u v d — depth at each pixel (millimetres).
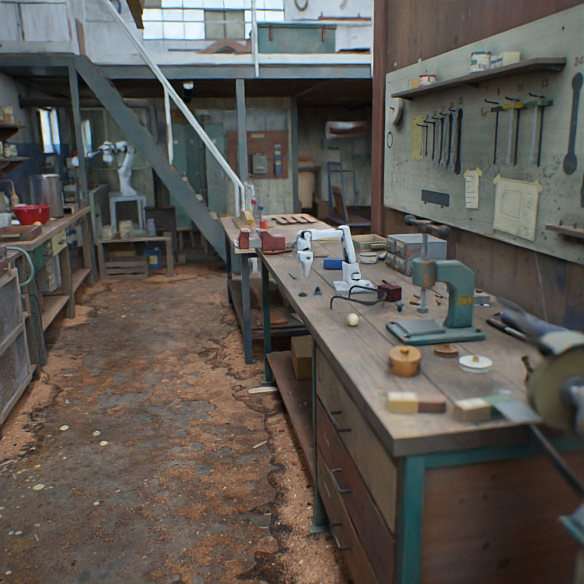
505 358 1565
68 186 5497
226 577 1982
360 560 1594
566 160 1749
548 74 1809
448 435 1179
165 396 3429
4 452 2814
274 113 9934
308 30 6977
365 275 2577
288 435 2926
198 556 2086
